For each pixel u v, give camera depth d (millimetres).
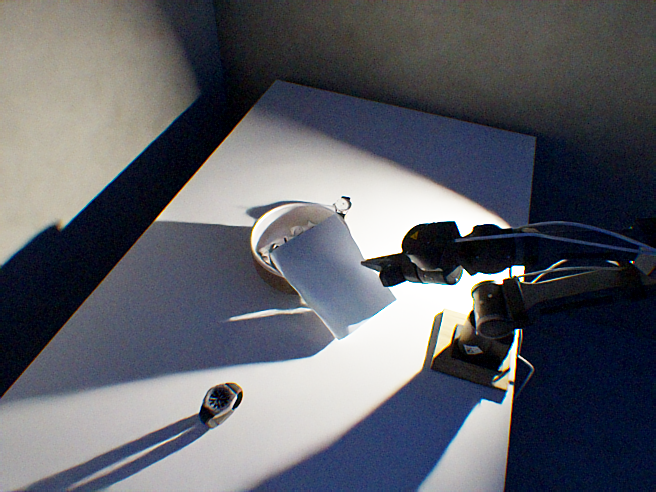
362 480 777
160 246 1092
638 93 1325
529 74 1383
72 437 799
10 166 996
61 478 757
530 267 1871
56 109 1068
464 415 859
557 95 1398
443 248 724
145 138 1396
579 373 1806
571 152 1501
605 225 1639
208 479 766
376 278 934
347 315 932
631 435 1655
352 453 805
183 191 1220
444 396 882
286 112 1486
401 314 999
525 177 1329
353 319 934
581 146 1478
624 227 1621
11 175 1004
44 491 743
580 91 1370
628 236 708
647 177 1478
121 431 810
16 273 1083
